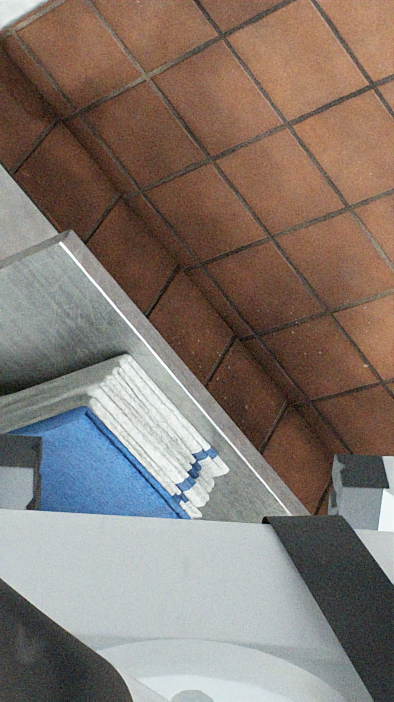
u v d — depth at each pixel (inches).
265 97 80.19
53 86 86.48
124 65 82.96
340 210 83.55
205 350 92.37
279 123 81.04
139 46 81.52
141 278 89.76
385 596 8.61
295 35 76.46
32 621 5.35
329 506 11.87
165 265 91.54
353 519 11.23
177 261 92.40
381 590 8.70
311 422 97.72
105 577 9.02
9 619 5.27
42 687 5.19
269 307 91.70
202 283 92.82
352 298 88.02
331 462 98.68
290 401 97.15
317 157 81.56
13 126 85.10
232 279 91.38
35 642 5.32
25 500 11.16
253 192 85.48
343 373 93.00
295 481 95.62
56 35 83.59
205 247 90.43
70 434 70.20
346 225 84.15
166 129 84.98
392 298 86.60
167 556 9.29
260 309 92.19
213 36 78.81
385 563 9.39
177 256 92.08
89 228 87.58
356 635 8.06
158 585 8.98
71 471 72.47
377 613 8.37
